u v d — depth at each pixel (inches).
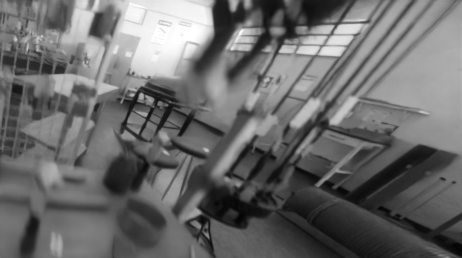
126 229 17.30
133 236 16.89
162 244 17.19
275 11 6.79
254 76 181.57
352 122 125.80
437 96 101.72
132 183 23.13
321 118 30.69
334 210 73.53
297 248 69.91
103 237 16.58
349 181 123.59
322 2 5.86
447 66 100.45
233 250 62.88
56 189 20.86
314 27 6.62
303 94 149.02
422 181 102.17
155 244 17.03
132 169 21.21
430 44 105.47
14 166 21.20
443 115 99.62
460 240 83.69
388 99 114.90
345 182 124.97
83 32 215.73
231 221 40.36
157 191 84.16
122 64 218.17
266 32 7.29
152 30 219.05
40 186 10.20
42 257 13.97
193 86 7.77
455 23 100.13
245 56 7.52
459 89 96.93
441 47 102.59
